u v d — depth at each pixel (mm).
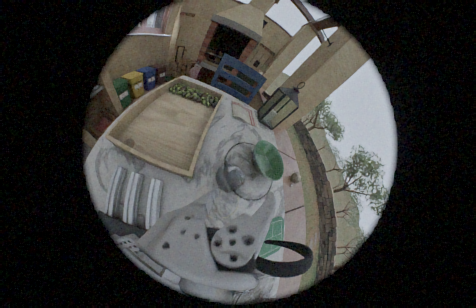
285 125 666
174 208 106
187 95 234
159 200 93
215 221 131
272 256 117
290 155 501
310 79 320
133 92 523
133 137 101
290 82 471
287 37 618
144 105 132
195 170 167
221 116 299
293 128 4216
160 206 92
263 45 842
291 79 466
